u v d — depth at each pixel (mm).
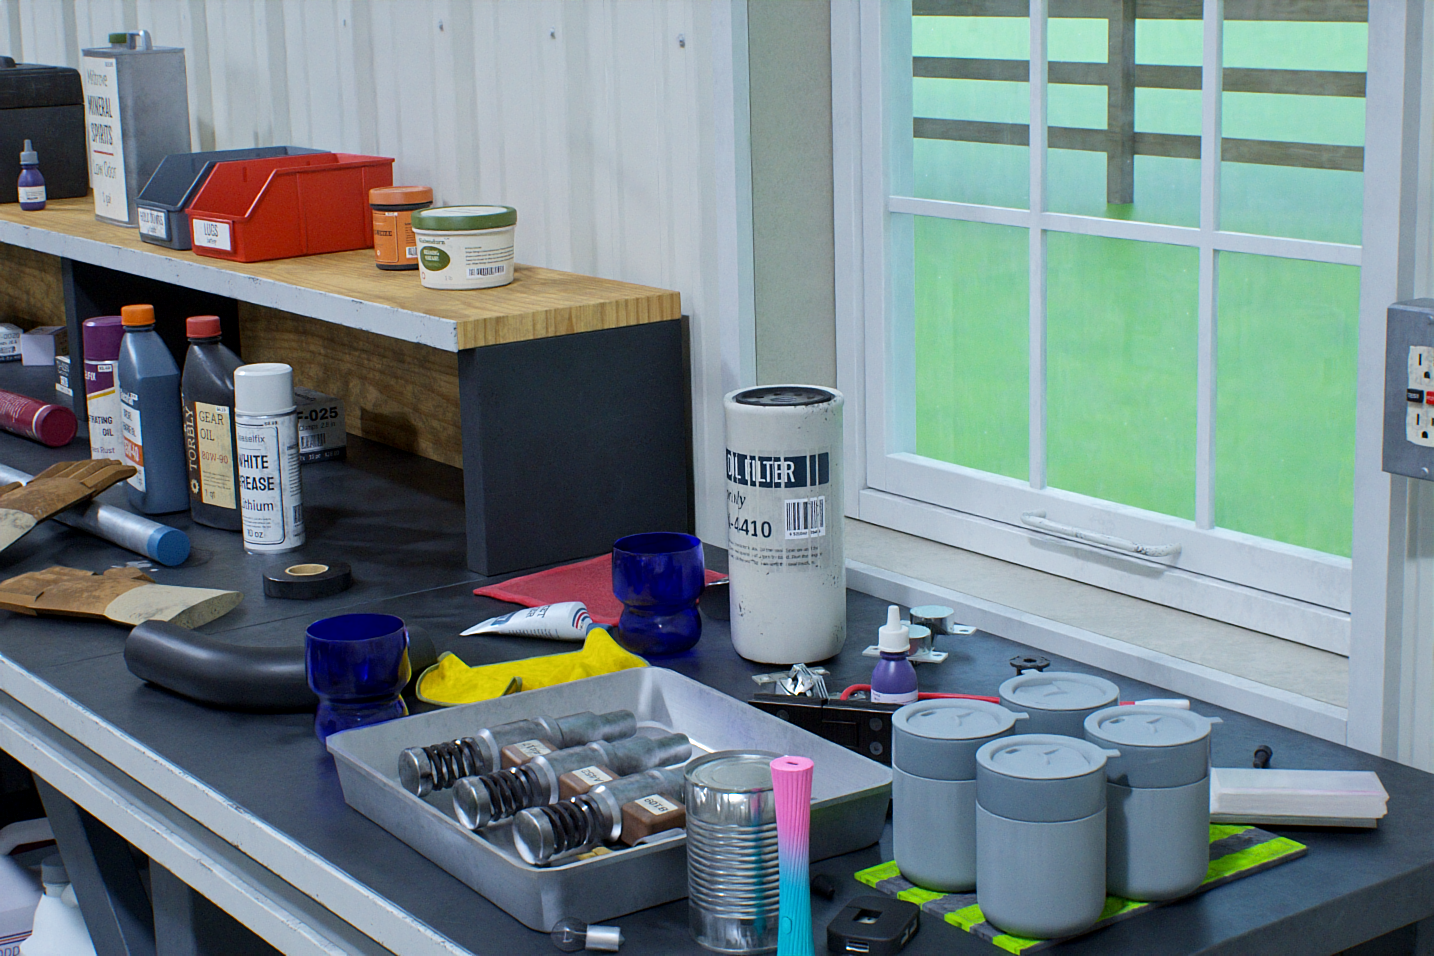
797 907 1481
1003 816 1523
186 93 3298
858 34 2475
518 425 2466
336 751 1802
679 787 1742
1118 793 1576
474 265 2603
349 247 2973
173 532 2551
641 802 1711
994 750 1563
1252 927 1559
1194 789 1575
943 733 1605
